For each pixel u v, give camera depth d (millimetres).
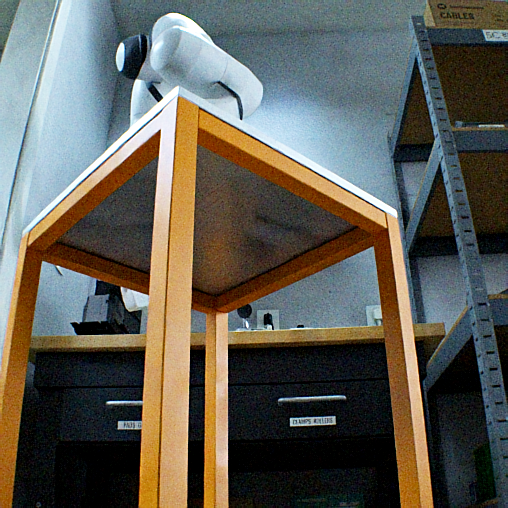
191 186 697
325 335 1383
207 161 864
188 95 752
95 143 2224
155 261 651
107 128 2395
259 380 1369
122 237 1050
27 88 1628
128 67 1395
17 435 878
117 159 822
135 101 1495
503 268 2052
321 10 2520
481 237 2099
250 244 1083
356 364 1376
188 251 658
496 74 1939
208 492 1102
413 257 2080
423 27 1767
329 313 2006
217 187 922
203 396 1354
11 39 1730
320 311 2011
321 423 1314
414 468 804
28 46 1710
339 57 2544
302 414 1326
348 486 1745
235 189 928
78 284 1978
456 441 1788
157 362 588
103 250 1091
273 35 2623
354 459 1553
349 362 1379
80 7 2043
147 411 575
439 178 1778
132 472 1706
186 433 569
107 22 2404
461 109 2099
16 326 943
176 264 639
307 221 1017
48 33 1733
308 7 2505
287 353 1396
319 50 2568
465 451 1772
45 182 1710
